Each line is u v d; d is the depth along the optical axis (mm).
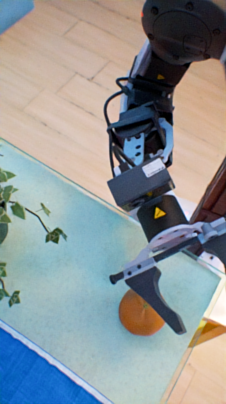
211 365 1323
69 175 1664
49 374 451
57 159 1701
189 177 1705
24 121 1794
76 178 1659
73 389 445
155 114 500
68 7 2238
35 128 1779
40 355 460
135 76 586
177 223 422
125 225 564
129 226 564
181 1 369
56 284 513
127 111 547
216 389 1286
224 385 1294
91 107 1868
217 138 1828
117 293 513
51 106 1852
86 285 515
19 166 601
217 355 1340
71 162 1699
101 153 1735
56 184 590
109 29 2167
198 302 515
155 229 426
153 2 386
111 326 491
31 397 438
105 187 1648
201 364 1322
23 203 570
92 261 533
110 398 451
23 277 515
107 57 2051
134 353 477
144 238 556
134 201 396
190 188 1676
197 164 1744
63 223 558
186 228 426
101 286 516
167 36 418
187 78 2016
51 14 2195
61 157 1708
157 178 383
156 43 440
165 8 383
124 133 504
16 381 444
